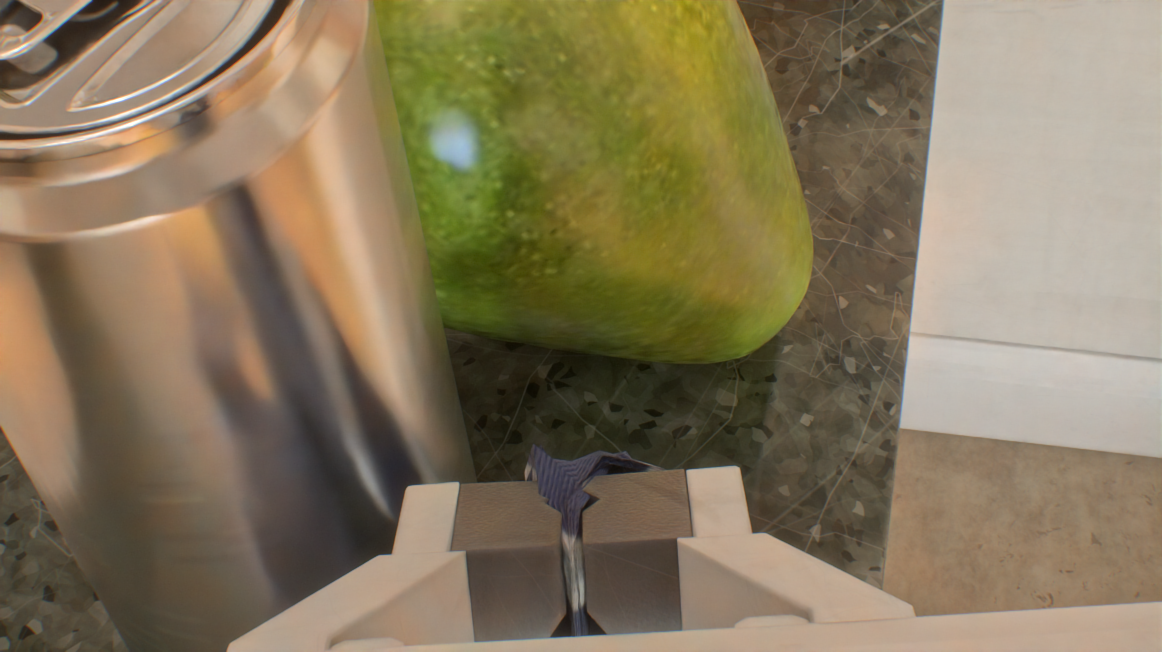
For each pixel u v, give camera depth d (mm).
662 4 269
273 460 223
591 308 287
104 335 199
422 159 260
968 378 1333
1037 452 1378
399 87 256
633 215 275
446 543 165
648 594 165
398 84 256
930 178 1196
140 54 190
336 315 213
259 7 192
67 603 315
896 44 387
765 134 294
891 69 383
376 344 224
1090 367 1309
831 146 365
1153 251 1211
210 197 188
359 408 227
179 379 206
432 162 260
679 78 271
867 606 146
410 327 232
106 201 185
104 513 231
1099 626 126
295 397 217
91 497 229
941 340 1321
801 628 130
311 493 232
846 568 319
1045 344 1309
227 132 187
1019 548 1333
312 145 194
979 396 1348
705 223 286
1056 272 1245
